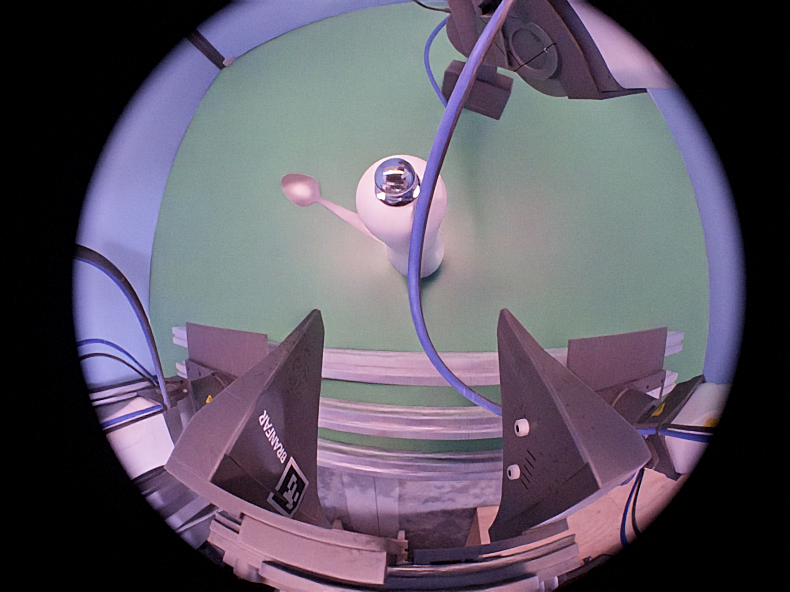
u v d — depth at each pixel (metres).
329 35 0.327
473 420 0.237
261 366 0.065
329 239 0.295
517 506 0.057
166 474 0.680
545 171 0.267
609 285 0.252
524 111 0.273
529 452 0.060
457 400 0.270
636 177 0.246
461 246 0.277
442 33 0.295
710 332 0.196
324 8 0.298
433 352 0.128
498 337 0.098
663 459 0.073
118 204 0.217
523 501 0.055
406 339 0.280
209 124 0.353
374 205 0.102
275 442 0.057
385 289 0.285
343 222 0.294
